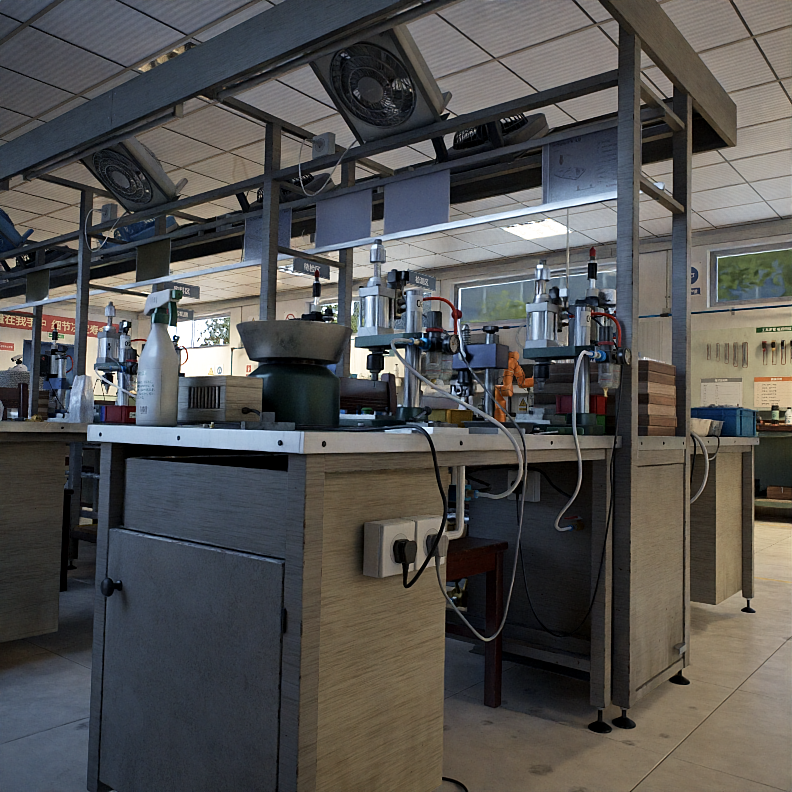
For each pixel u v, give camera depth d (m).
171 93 2.471
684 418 2.268
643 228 7.534
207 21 3.844
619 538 1.928
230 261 9.542
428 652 1.358
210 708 1.173
